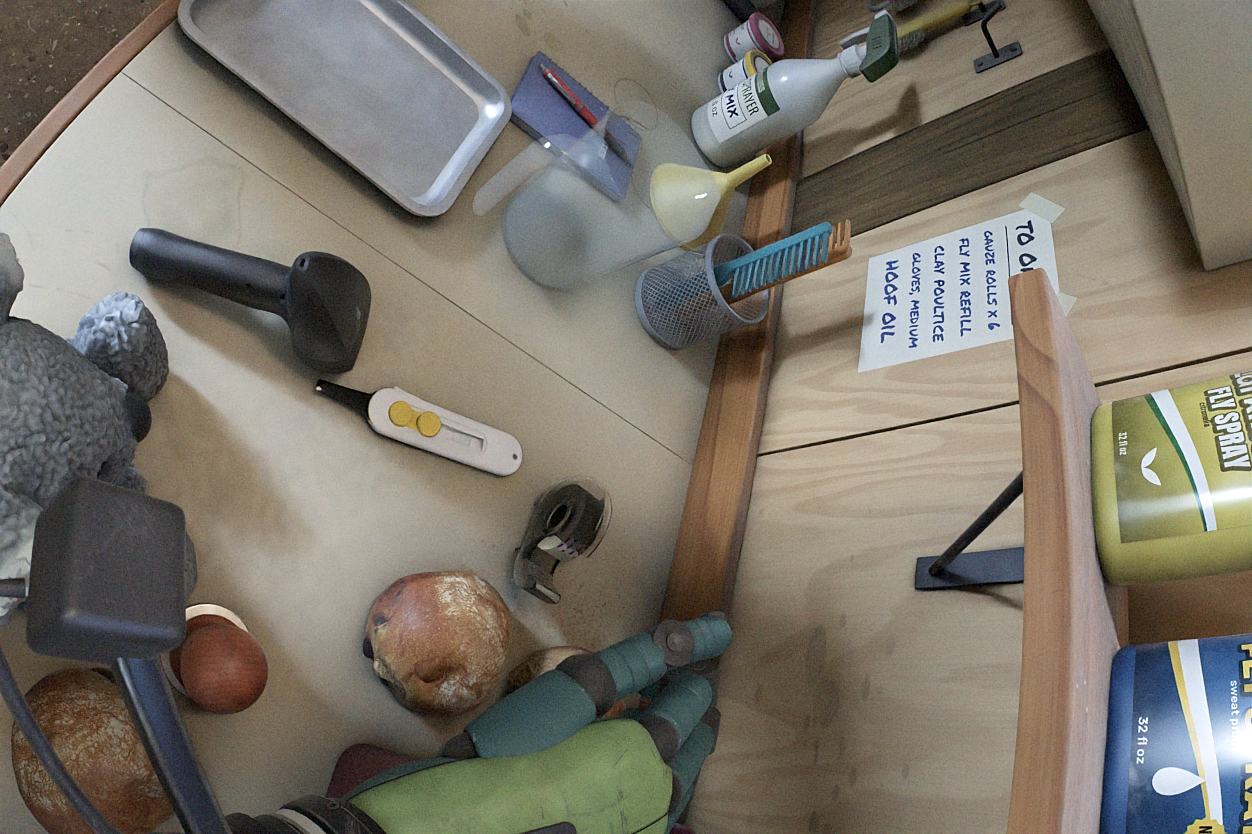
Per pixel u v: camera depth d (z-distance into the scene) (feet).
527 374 1.776
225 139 1.272
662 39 2.595
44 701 0.751
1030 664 0.670
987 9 2.298
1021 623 1.240
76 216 1.017
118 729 0.795
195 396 1.159
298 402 1.318
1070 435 0.804
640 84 2.411
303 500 1.286
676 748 0.636
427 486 1.503
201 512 1.127
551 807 0.525
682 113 2.570
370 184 1.533
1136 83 1.367
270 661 1.159
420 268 1.599
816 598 1.651
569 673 0.649
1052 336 0.856
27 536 0.501
